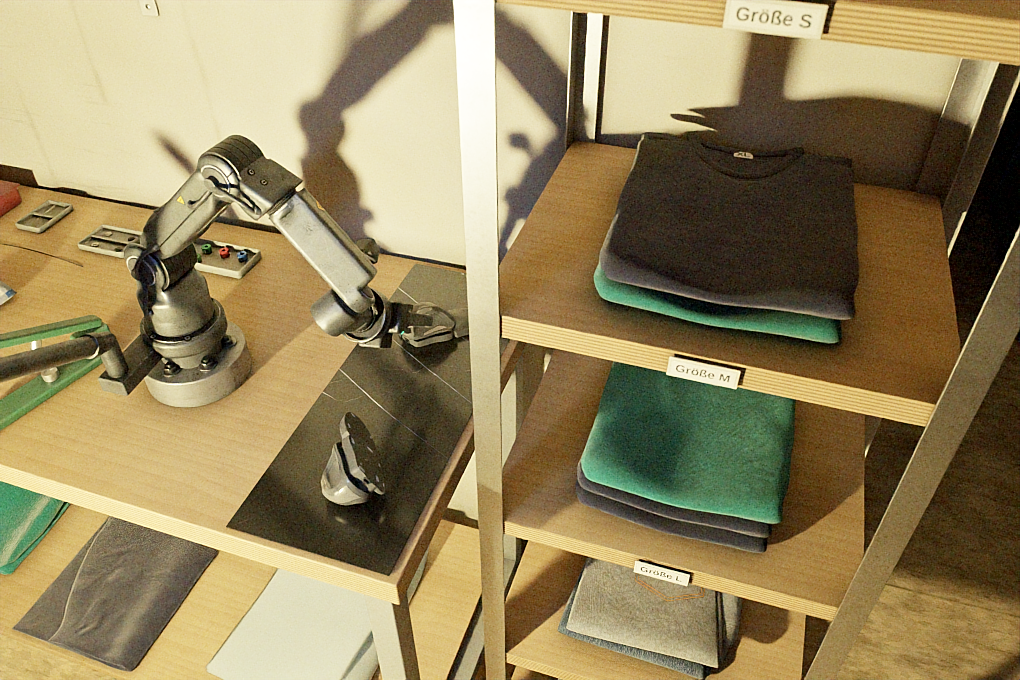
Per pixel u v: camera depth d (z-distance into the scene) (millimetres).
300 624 1619
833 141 1063
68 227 1487
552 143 1195
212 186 871
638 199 930
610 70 1098
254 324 1273
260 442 1085
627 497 1051
